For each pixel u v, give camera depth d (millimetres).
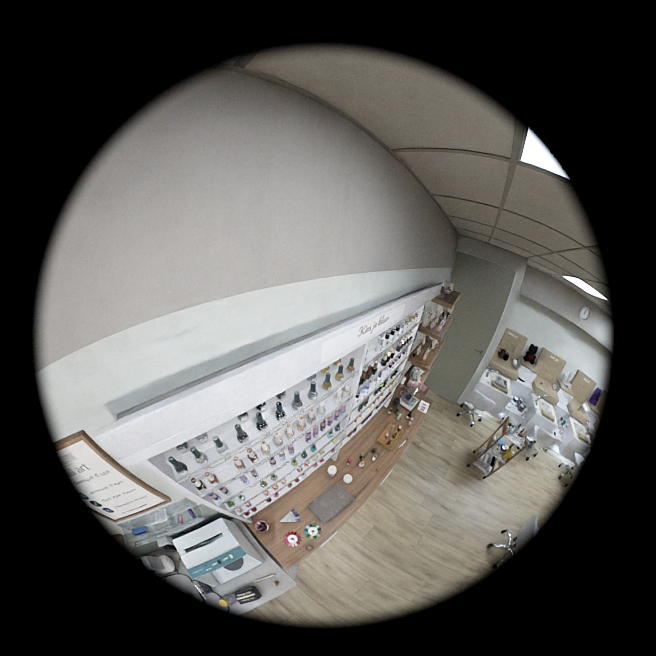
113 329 189
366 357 743
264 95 158
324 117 264
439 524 1089
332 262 520
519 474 1241
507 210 539
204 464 329
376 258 677
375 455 1126
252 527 673
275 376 364
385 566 794
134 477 245
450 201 838
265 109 183
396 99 178
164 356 286
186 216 220
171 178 166
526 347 2348
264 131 217
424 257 1103
